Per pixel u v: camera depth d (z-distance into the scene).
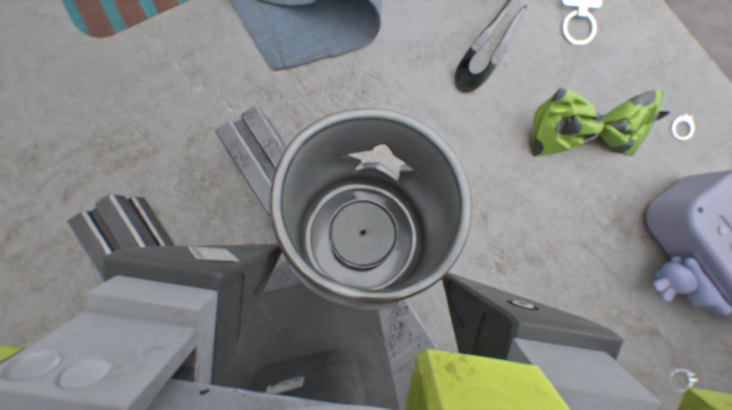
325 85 0.293
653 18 0.309
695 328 0.295
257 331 0.226
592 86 0.303
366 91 0.294
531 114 0.299
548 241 0.294
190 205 0.283
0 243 0.275
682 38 0.309
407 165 0.153
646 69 0.306
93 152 0.282
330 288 0.101
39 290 0.274
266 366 0.224
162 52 0.289
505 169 0.296
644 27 0.308
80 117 0.283
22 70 0.283
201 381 0.069
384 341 0.229
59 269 0.276
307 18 0.293
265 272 0.111
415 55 0.298
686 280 0.263
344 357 0.216
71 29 0.286
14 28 0.285
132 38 0.288
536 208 0.295
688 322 0.295
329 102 0.292
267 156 0.248
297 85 0.292
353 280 0.175
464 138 0.296
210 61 0.290
